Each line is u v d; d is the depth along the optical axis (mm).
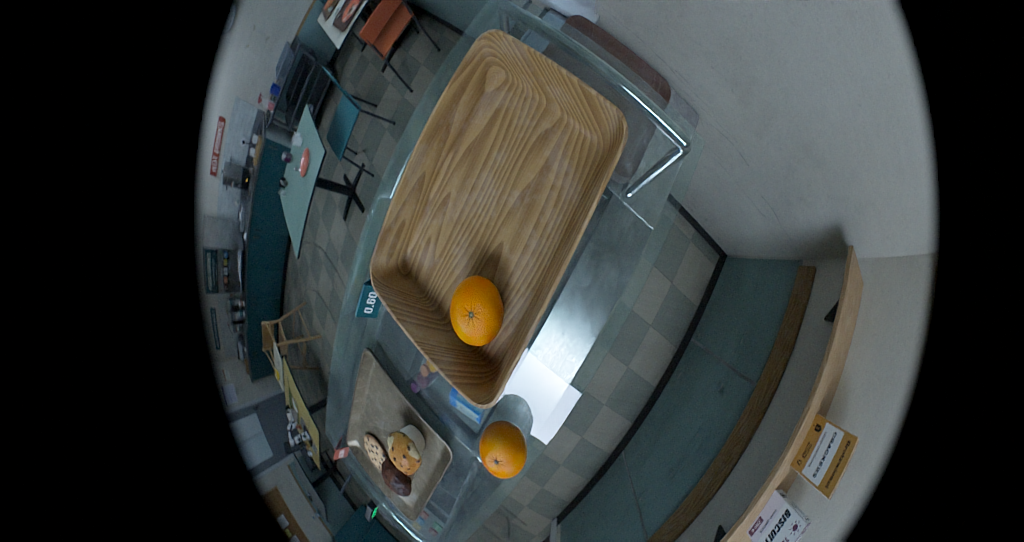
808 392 470
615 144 297
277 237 1355
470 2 1248
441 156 326
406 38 1818
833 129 346
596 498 1308
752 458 566
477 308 262
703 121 856
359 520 1078
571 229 310
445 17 1652
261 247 1060
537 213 337
